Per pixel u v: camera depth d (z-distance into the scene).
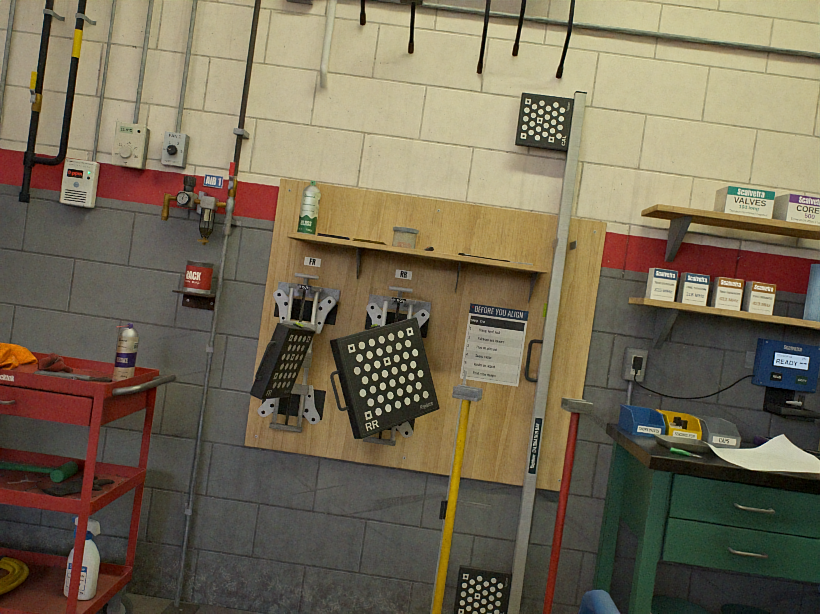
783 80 2.718
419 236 2.743
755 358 2.726
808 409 2.627
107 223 2.794
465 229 2.738
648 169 2.735
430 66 2.752
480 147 2.751
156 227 2.789
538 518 2.764
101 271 2.797
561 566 2.764
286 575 2.793
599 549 2.660
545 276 2.732
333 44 2.761
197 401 2.793
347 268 2.752
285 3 2.764
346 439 2.760
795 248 2.724
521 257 2.734
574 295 2.730
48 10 2.719
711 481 2.172
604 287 2.745
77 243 2.798
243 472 2.792
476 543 2.771
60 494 2.314
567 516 2.760
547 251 2.731
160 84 2.781
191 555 2.802
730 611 2.504
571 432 2.345
